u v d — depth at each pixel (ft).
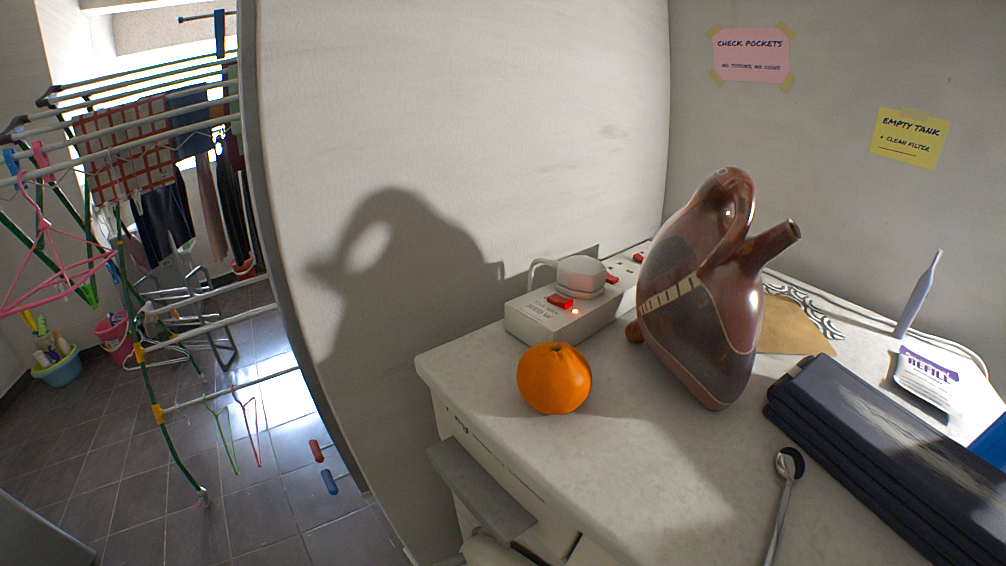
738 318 0.653
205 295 3.532
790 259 1.530
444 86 1.008
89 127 1.418
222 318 5.540
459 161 1.149
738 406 0.755
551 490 0.630
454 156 1.130
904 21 0.629
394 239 1.104
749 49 1.313
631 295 1.208
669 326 0.747
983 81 0.475
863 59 0.839
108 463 2.847
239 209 4.566
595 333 1.140
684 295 0.721
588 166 1.567
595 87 1.421
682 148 1.953
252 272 8.899
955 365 0.616
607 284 1.224
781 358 0.897
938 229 0.765
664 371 0.936
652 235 2.229
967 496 0.222
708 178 0.711
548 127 1.334
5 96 2.456
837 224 1.227
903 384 0.611
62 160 3.607
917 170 0.794
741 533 0.436
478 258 1.348
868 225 1.072
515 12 1.036
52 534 1.380
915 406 0.539
